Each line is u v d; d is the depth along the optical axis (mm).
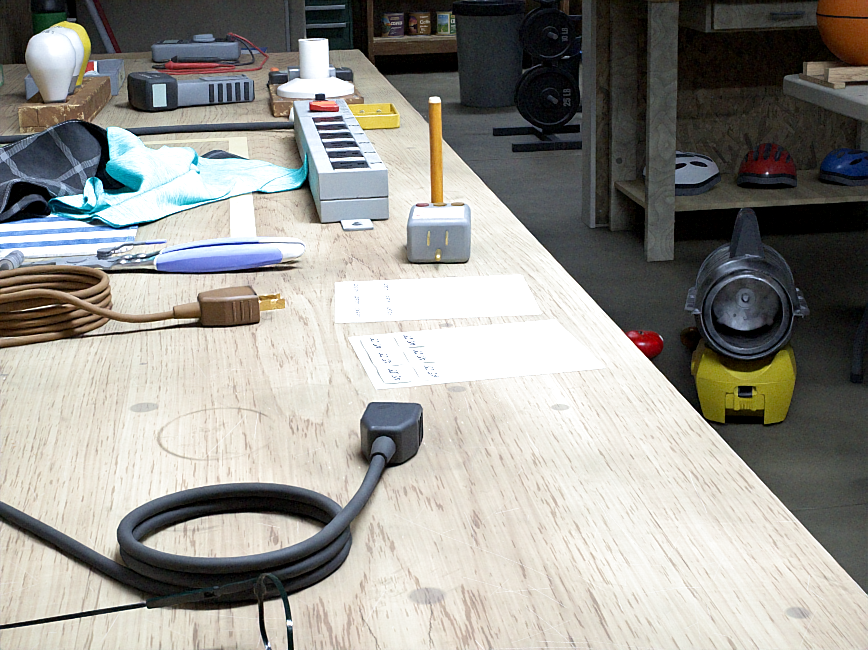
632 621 511
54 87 1681
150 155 1240
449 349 823
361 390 759
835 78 3075
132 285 982
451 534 585
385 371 784
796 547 564
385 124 1620
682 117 5083
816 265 4556
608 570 550
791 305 3365
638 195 4790
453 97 8608
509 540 578
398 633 507
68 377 793
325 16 9660
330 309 911
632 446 673
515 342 833
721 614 514
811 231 5011
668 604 522
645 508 604
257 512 611
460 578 547
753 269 3072
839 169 4841
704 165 4789
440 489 630
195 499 604
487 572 551
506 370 784
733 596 526
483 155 6646
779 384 3149
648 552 564
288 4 4448
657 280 4427
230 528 596
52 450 686
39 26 3122
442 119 7761
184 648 500
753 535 576
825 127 5167
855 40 3049
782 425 3201
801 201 4679
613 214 5074
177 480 647
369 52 9672
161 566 531
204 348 838
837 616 510
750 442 3108
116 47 4049
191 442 692
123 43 4402
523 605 524
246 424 714
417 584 543
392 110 1688
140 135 1626
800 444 3089
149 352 833
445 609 523
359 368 795
